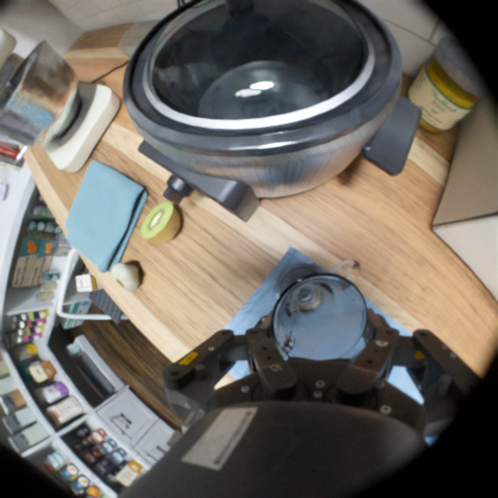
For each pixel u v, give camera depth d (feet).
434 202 0.556
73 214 1.101
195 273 0.873
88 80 1.446
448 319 0.468
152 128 0.412
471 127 0.385
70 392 3.218
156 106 0.449
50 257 3.537
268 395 0.184
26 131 0.807
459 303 0.455
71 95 0.906
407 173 0.611
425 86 0.423
